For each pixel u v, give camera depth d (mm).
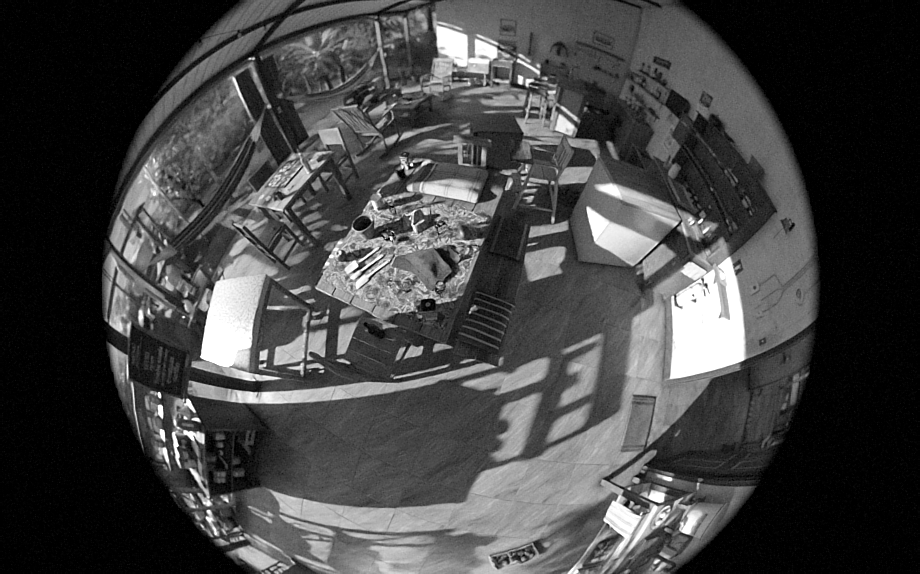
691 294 1400
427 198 1522
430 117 3588
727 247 921
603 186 1607
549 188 2362
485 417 1596
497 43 3512
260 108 1843
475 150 2492
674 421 1351
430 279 1233
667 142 1934
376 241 1372
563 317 1933
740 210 753
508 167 2744
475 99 4042
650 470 1069
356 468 1366
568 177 2766
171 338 1088
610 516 741
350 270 1271
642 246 1766
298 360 1764
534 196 2570
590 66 3185
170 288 2149
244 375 1632
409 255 1298
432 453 1466
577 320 1915
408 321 1154
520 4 2136
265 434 1379
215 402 1026
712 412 1237
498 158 2609
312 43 2997
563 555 821
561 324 1906
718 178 1009
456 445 1498
